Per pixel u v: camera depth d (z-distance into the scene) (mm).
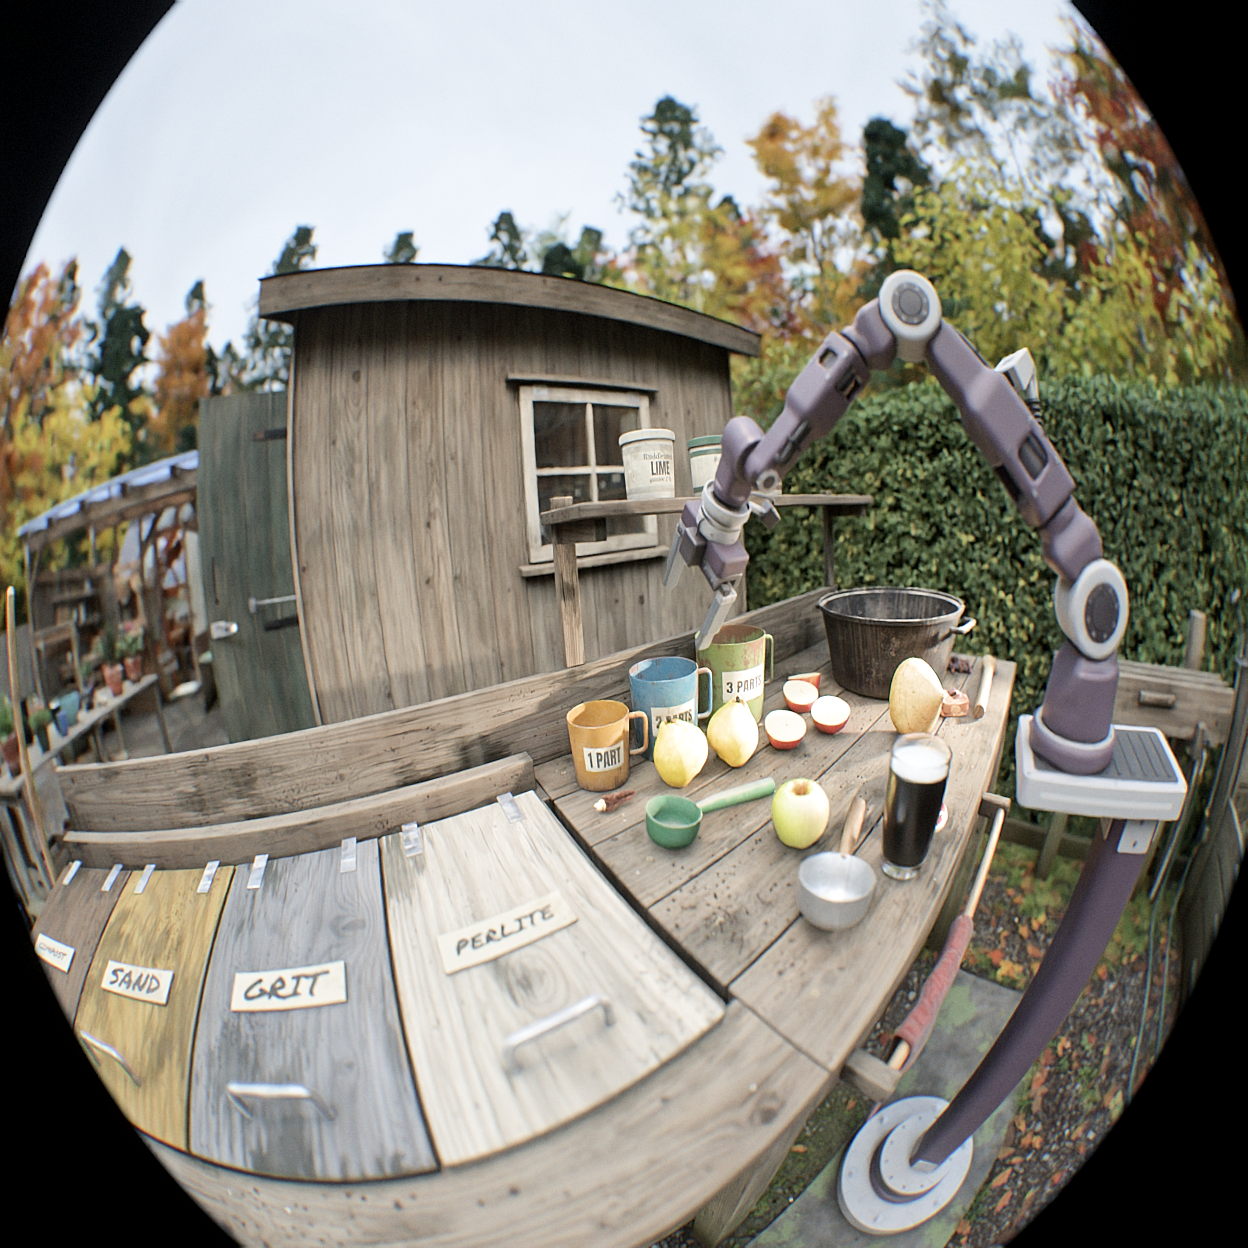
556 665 1613
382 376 1180
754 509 565
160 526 3115
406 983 282
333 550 1138
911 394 1591
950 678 805
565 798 636
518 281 1257
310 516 1085
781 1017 255
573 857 478
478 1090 195
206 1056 96
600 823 569
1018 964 628
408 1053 220
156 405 16004
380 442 1202
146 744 2111
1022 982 557
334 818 476
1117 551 774
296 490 1050
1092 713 210
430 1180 118
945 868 341
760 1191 239
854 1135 458
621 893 462
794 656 1157
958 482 1460
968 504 1427
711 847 495
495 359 1400
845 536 2043
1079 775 212
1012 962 651
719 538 553
